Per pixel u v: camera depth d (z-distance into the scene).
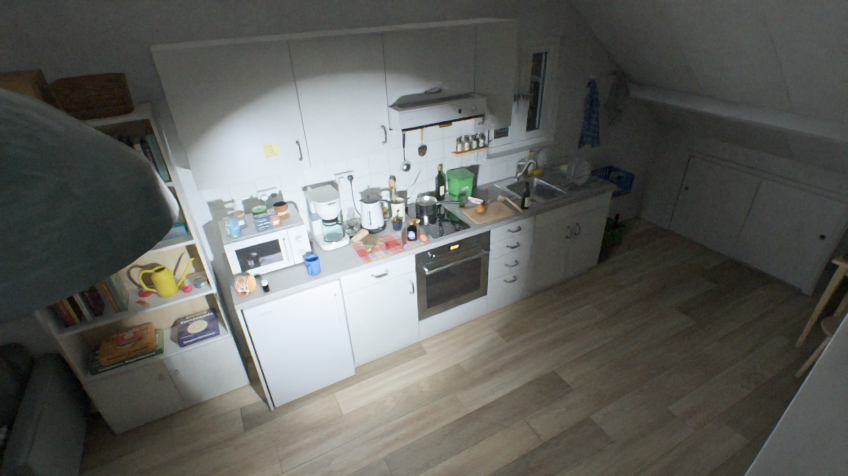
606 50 3.494
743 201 3.795
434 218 3.010
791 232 3.551
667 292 3.636
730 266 3.924
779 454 0.780
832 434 0.694
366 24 2.515
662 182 4.429
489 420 2.638
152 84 2.155
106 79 1.867
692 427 2.551
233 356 2.760
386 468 2.398
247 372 2.963
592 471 2.344
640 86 3.693
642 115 4.077
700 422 2.577
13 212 0.346
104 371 2.457
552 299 3.609
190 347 2.609
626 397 2.747
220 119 2.077
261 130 2.190
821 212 3.334
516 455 2.438
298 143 2.285
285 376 2.647
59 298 0.366
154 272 2.458
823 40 2.113
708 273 3.845
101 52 2.007
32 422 2.056
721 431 2.521
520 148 3.562
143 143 2.145
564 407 2.699
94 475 2.422
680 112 3.751
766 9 2.143
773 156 3.478
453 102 2.495
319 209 2.567
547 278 3.540
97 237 0.387
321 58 2.172
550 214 3.191
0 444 2.036
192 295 2.483
